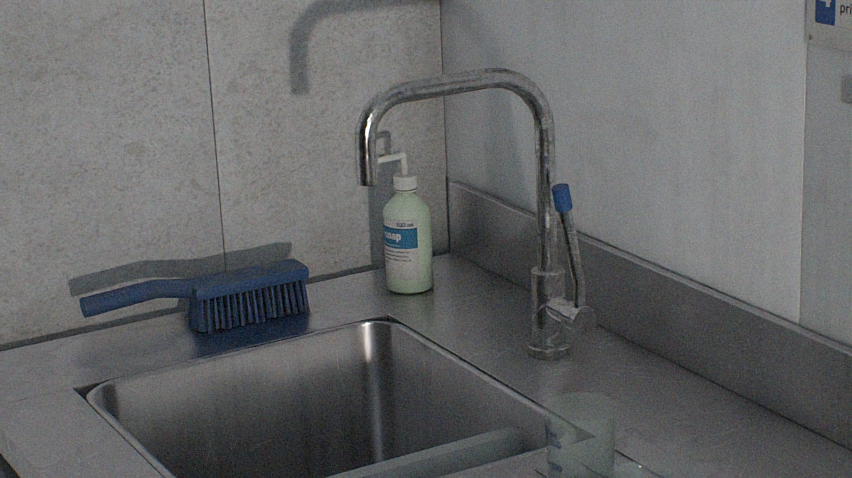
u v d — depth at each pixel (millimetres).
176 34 2058
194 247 2142
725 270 1808
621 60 1901
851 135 1600
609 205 1976
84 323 2093
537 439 1797
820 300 1683
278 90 2145
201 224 2139
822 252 1667
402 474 1759
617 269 1958
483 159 2210
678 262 1879
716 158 1785
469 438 1812
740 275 1787
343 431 2080
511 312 2070
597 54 1939
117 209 2077
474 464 1803
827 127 1627
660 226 1896
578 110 1995
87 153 2040
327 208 2223
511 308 2084
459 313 2074
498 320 2046
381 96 1740
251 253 2184
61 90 2004
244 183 2154
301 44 2145
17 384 1915
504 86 1812
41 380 1923
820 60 1618
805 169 1666
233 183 2146
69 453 1731
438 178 2297
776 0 1656
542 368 1895
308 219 2213
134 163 2073
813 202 1665
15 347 2056
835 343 1663
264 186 2169
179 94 2080
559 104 2028
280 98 2149
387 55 2210
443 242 2327
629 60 1887
